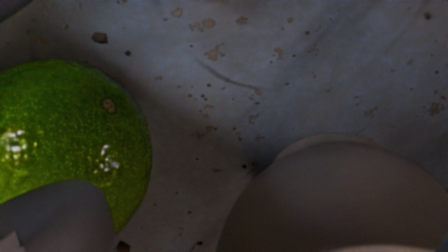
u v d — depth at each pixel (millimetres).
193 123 242
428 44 226
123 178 200
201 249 280
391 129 246
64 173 192
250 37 223
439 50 227
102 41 221
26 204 164
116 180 198
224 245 220
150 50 225
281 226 204
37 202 164
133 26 219
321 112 241
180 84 233
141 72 229
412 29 222
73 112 195
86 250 166
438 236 199
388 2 217
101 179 196
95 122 196
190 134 245
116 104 204
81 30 220
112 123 199
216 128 244
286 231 202
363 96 237
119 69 229
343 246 193
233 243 215
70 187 172
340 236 195
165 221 270
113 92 205
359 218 199
